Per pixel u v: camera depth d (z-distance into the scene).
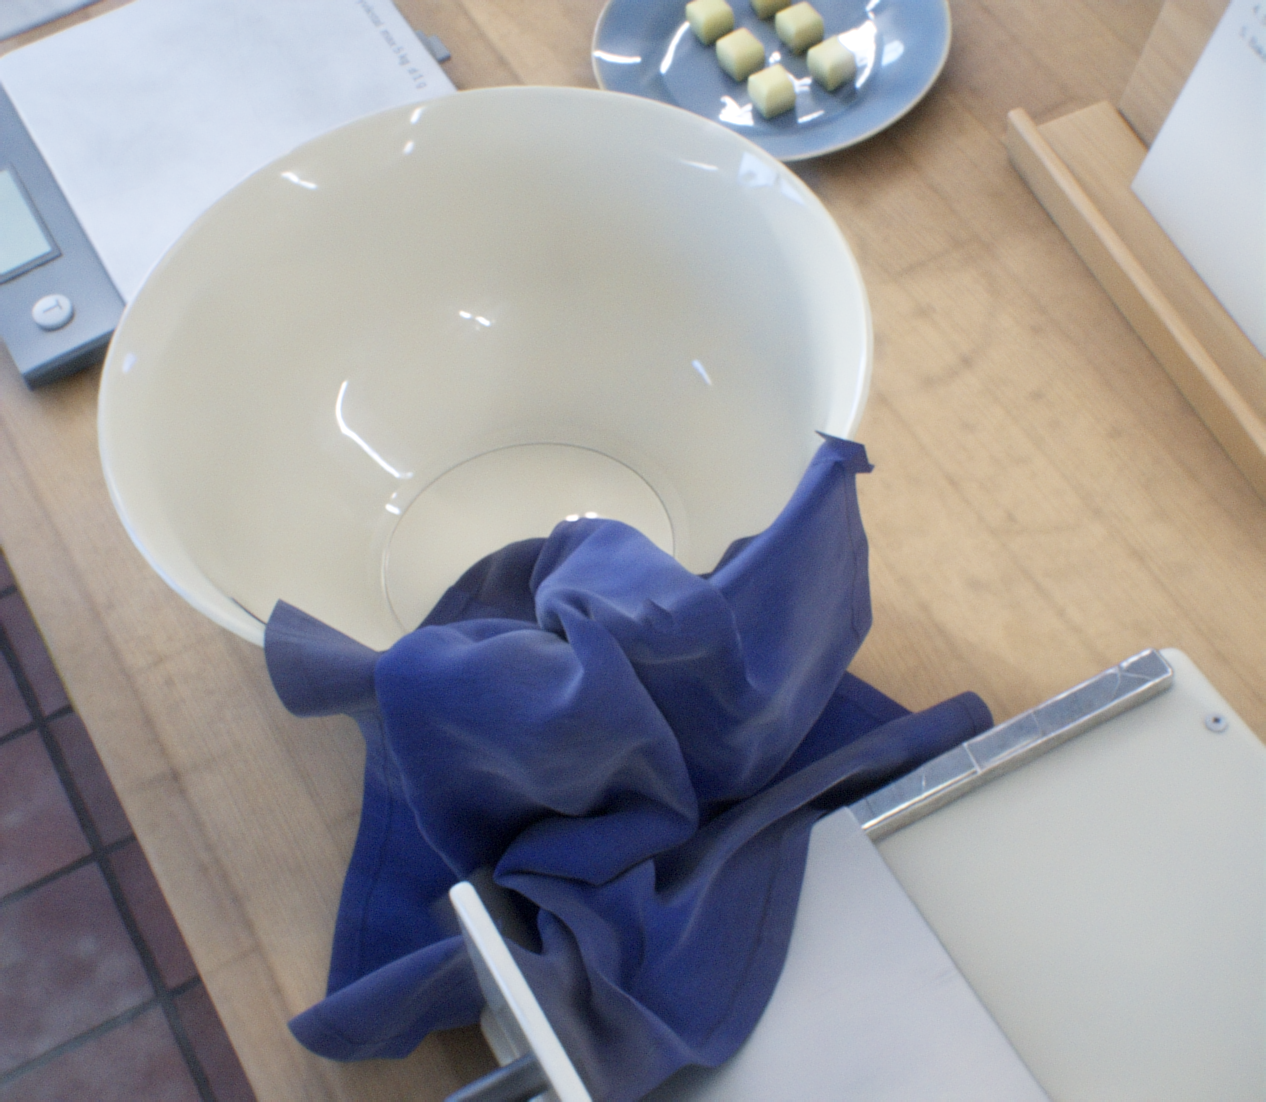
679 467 0.997
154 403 0.916
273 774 0.950
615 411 1.016
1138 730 0.885
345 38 1.162
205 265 0.947
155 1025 1.902
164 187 1.114
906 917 0.828
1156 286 1.013
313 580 0.967
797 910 0.834
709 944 0.828
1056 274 1.062
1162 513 0.979
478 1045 0.871
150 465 0.896
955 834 0.867
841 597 0.876
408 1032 0.848
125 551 1.026
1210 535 0.970
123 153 1.130
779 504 0.941
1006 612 0.959
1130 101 1.093
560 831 0.856
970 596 0.965
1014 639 0.950
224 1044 1.886
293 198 0.967
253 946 0.906
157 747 0.964
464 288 1.017
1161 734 0.883
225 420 0.962
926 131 1.124
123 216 1.105
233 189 0.954
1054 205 1.071
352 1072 0.871
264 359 0.980
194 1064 1.878
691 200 0.963
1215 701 0.890
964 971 0.835
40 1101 1.875
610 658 0.794
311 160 0.967
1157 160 1.051
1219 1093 0.800
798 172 1.118
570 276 1.012
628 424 1.013
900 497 0.998
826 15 1.169
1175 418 1.007
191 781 0.953
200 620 1.000
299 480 0.989
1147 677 0.884
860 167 1.115
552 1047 0.731
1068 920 0.843
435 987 0.830
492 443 1.025
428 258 1.006
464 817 0.864
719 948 0.827
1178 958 0.830
